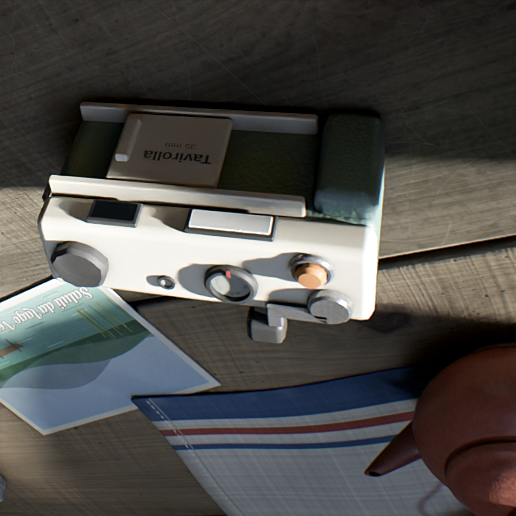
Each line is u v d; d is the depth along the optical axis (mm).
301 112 361
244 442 527
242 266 328
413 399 455
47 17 368
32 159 426
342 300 320
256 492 560
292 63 347
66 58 379
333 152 335
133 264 346
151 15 352
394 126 352
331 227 318
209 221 328
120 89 382
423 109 343
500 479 375
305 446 511
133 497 615
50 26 371
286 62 348
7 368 553
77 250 344
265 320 340
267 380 484
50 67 385
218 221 327
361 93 347
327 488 534
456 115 341
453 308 407
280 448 520
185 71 365
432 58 328
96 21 362
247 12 338
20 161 429
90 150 373
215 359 486
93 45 371
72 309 493
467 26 316
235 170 350
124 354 506
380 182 327
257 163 350
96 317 491
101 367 521
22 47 383
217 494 576
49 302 495
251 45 348
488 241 383
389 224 386
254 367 480
